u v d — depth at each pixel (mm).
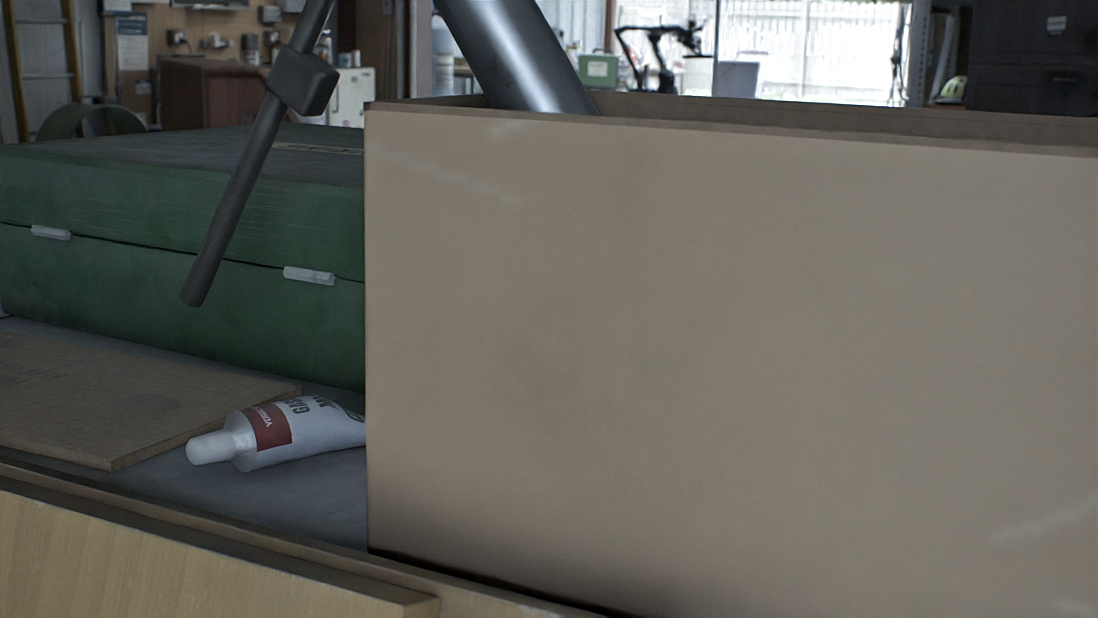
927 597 467
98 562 570
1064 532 439
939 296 444
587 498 525
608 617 507
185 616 545
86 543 575
